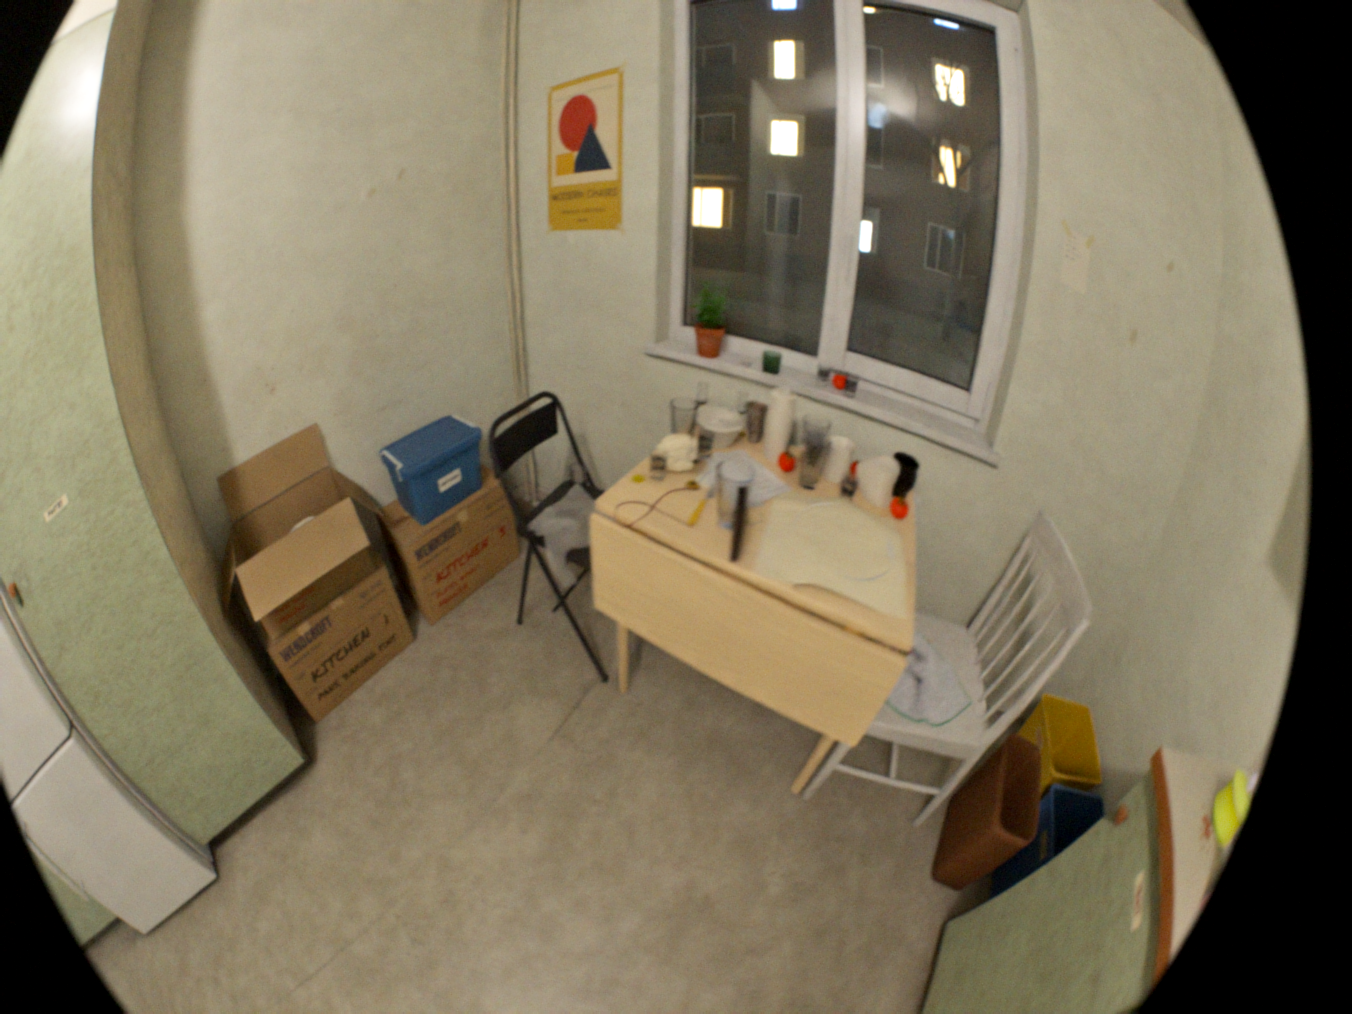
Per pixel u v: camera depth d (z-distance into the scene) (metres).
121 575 0.357
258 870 0.562
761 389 1.356
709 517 0.960
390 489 1.628
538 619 1.645
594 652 1.522
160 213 0.482
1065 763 0.643
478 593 1.743
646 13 1.012
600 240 1.517
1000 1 0.381
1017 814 0.563
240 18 0.404
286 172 0.856
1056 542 0.605
